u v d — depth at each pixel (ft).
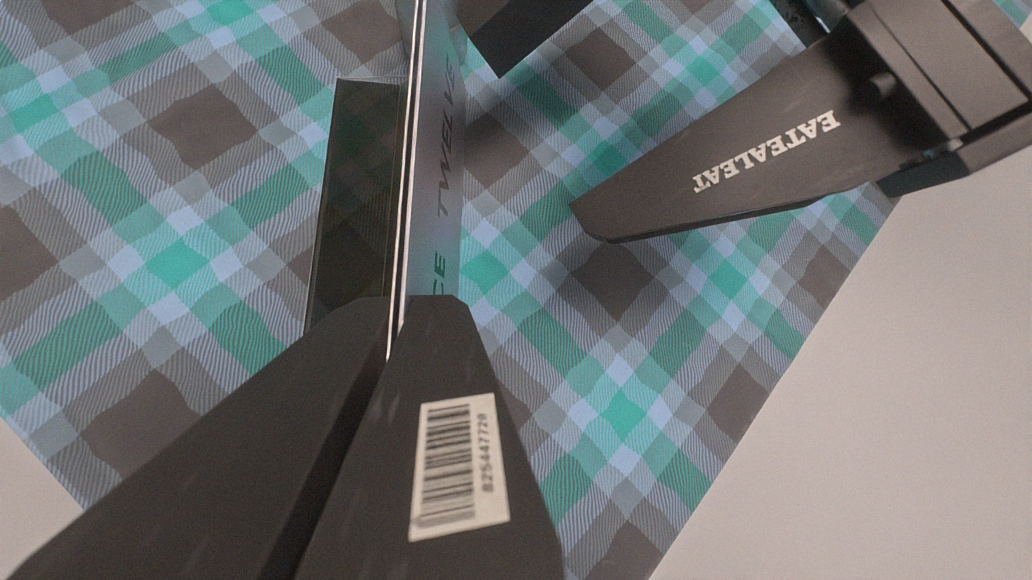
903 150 0.246
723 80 0.626
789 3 0.306
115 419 0.390
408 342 0.252
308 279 0.451
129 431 0.390
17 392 0.381
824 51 0.259
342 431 0.207
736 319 0.532
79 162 0.434
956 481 0.536
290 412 0.206
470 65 0.553
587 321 0.496
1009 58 0.224
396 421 0.197
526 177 0.528
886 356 0.563
